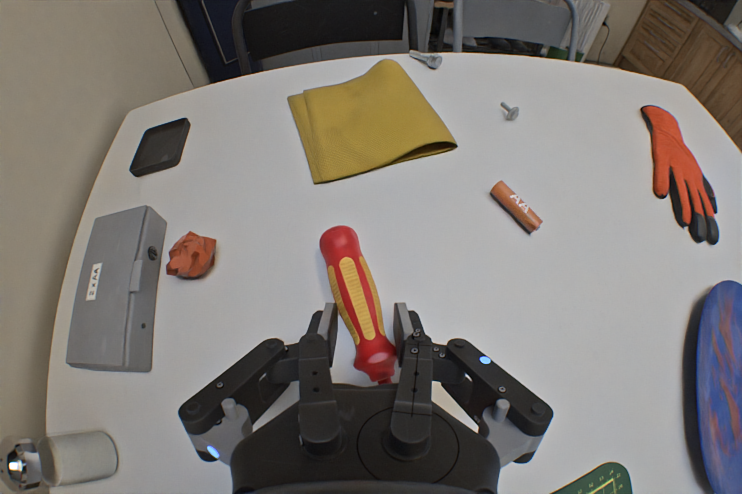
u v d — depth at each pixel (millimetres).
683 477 91
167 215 225
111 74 292
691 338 147
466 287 188
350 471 62
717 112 1014
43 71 174
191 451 135
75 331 141
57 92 199
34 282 167
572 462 122
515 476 124
